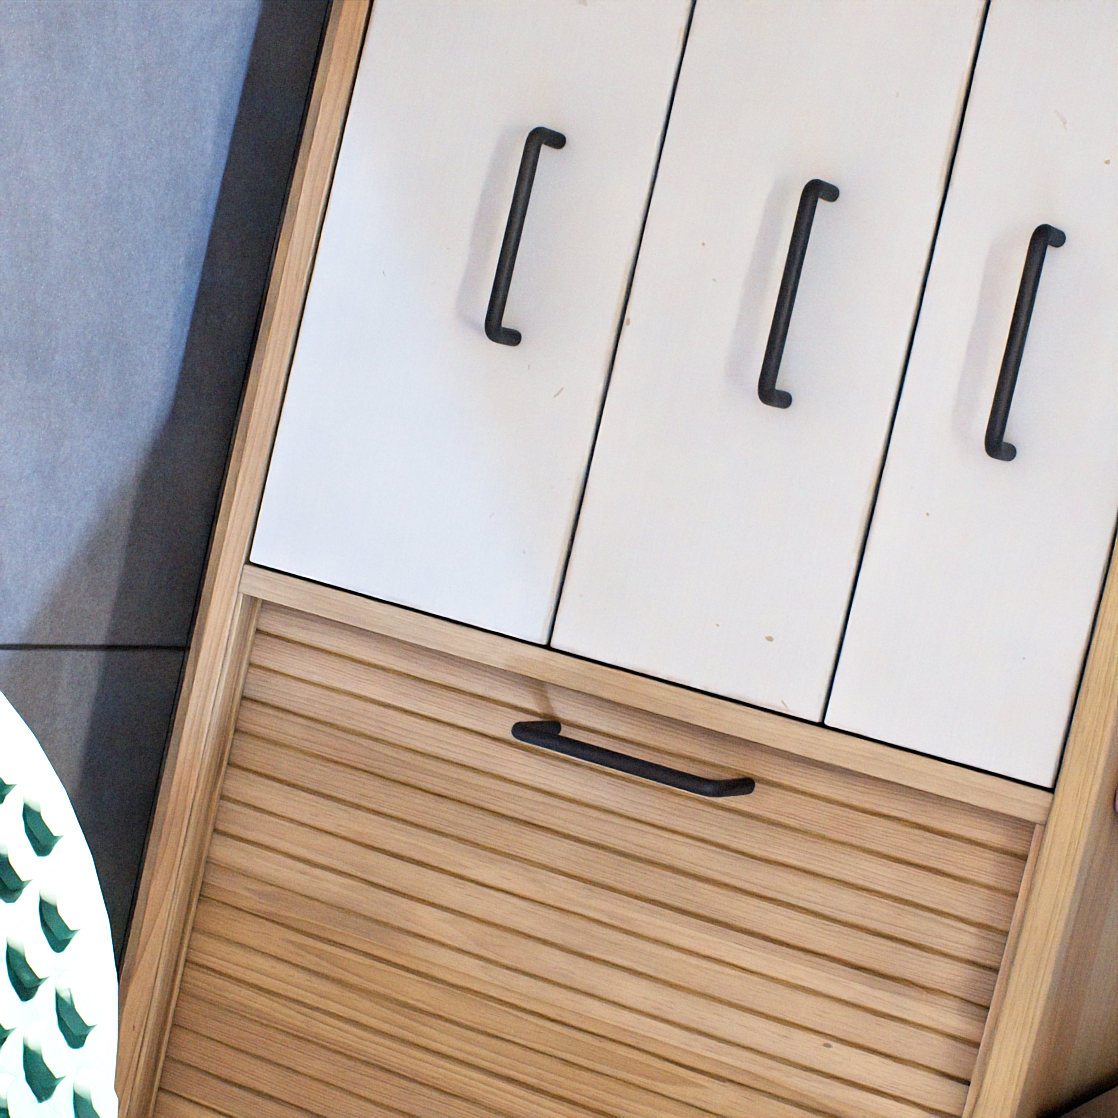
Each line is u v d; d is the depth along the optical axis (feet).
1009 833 5.497
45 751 6.782
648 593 5.761
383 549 6.048
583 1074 5.905
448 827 6.069
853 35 5.595
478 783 6.037
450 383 5.987
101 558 6.802
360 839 6.171
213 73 6.731
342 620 6.089
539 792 5.977
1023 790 5.386
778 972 5.711
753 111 5.689
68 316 6.462
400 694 6.131
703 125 5.739
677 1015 5.809
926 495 5.496
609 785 5.896
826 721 5.576
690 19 5.781
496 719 6.022
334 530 6.106
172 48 6.563
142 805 7.210
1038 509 5.391
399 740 6.133
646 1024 5.840
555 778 5.953
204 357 6.986
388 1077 6.118
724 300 5.705
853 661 5.554
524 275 5.915
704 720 5.695
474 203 5.976
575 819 5.929
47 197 6.289
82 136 6.346
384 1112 6.120
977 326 5.459
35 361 6.393
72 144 6.321
